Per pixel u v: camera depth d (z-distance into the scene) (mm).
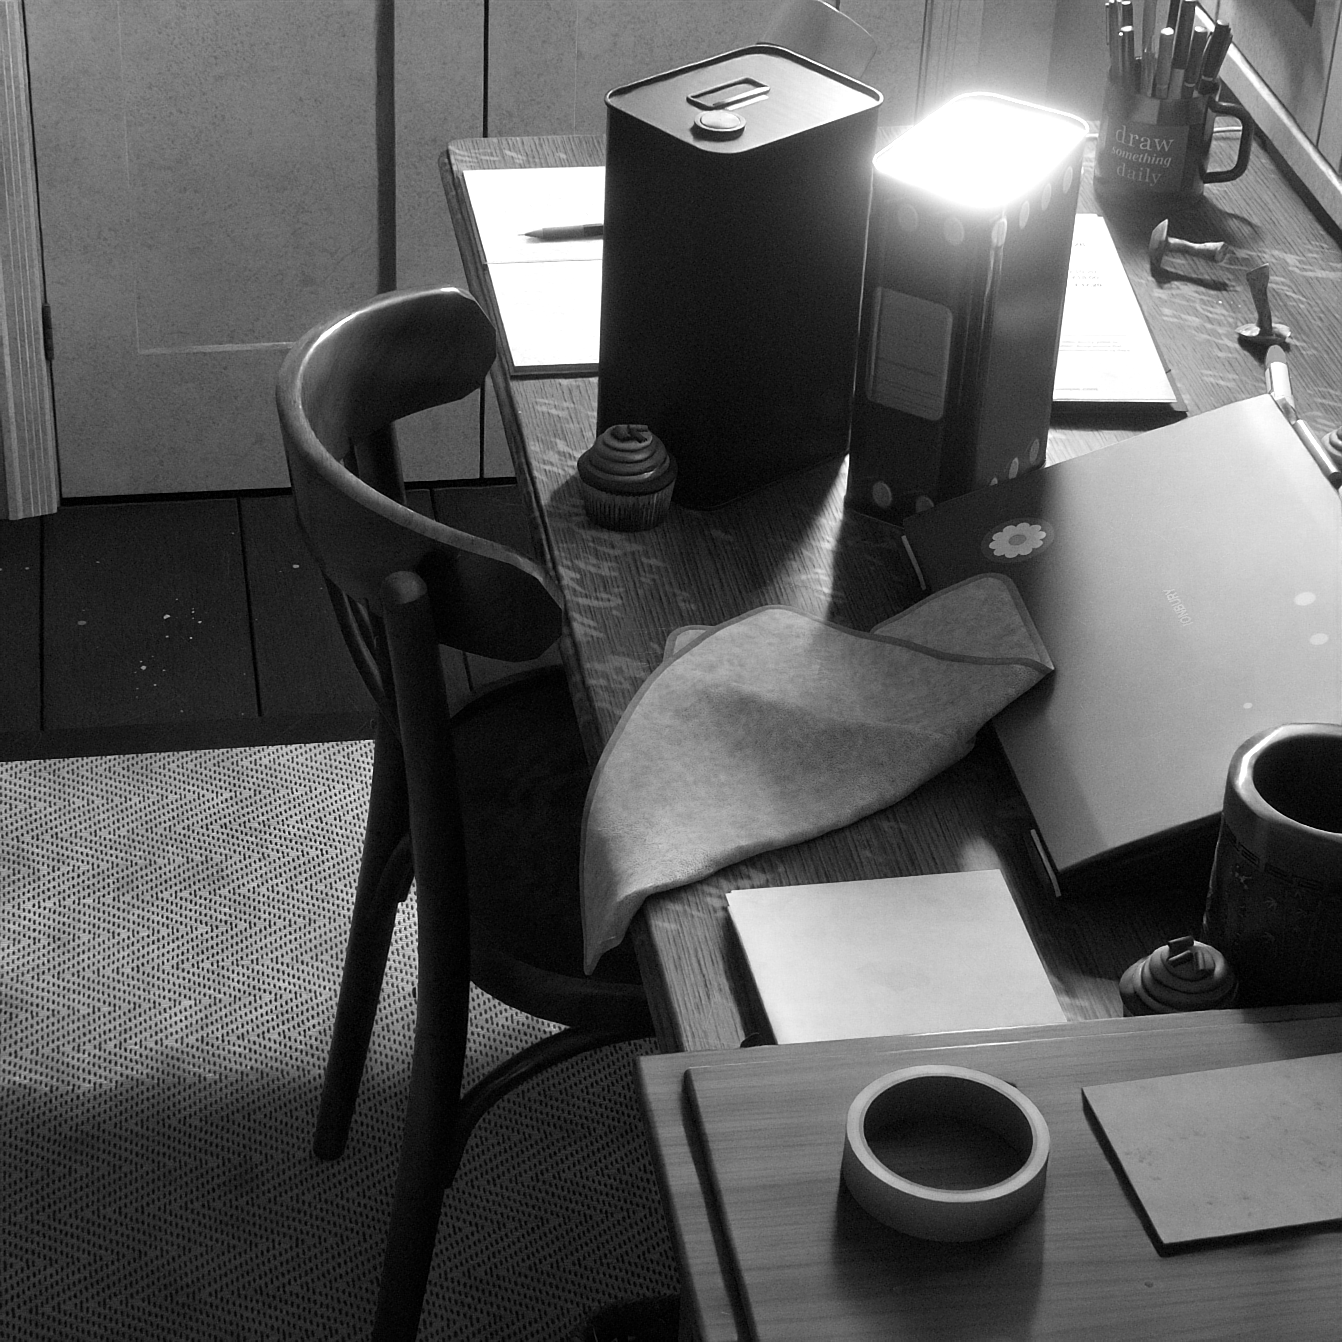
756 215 1938
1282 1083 1459
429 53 3174
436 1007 2033
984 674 1817
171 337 3315
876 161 1929
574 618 1923
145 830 2905
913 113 3305
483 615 1870
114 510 3393
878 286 1950
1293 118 2511
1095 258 2347
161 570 3295
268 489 3445
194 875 2851
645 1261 2463
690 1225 1380
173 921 2794
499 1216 2498
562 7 3171
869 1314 1328
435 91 3198
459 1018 2042
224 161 3214
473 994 2728
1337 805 1640
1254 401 1967
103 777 2971
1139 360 2212
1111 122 2433
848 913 1665
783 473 2073
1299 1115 1441
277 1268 2439
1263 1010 1523
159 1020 2680
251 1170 2530
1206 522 1879
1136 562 1868
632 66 3233
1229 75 2625
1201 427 1959
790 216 1961
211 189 3229
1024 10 3260
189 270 3276
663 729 1819
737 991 1629
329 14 3145
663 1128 1432
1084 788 1718
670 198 1941
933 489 2001
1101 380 2184
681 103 1965
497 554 1840
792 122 1949
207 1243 2458
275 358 3337
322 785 2977
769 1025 1599
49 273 3237
